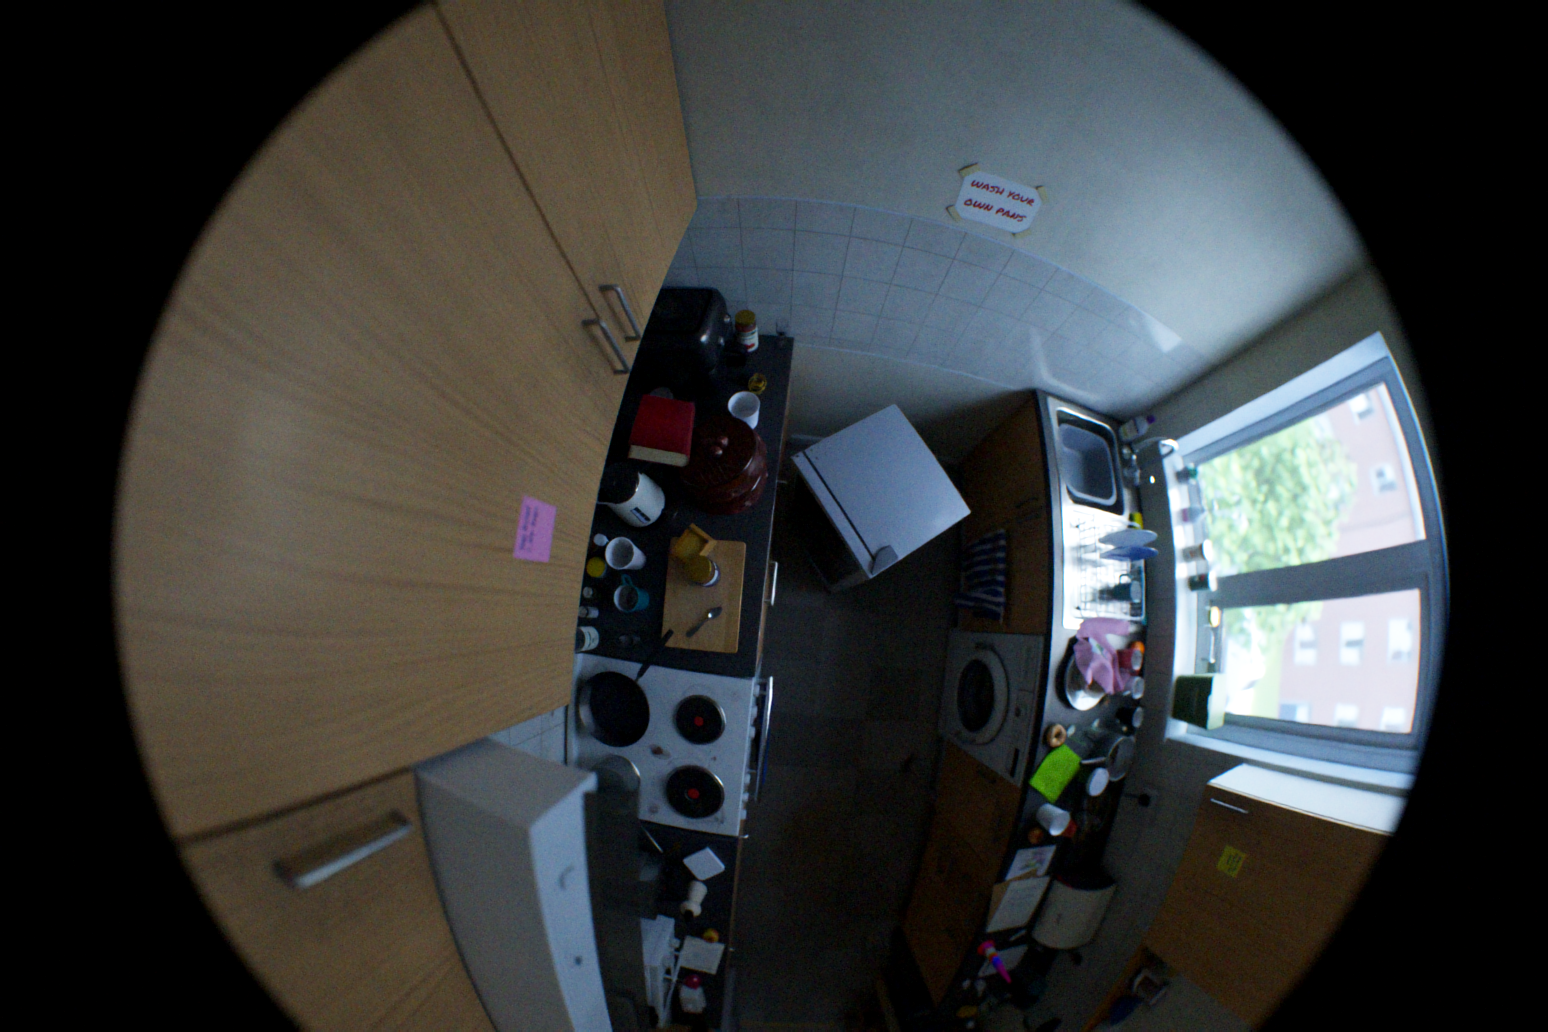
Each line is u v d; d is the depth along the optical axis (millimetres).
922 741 1900
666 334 890
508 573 367
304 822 82
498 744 334
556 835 248
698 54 269
